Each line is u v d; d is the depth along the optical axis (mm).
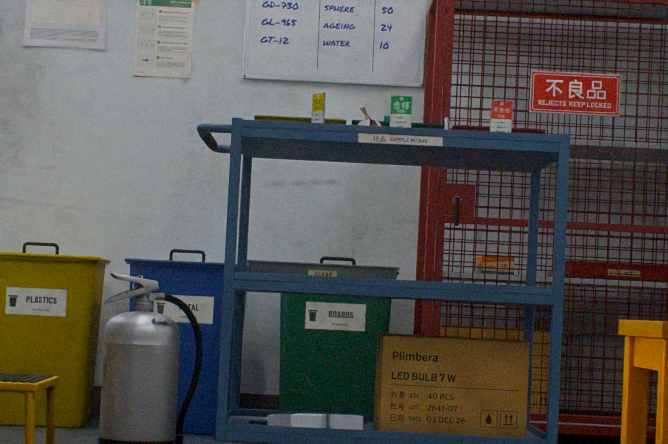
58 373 5451
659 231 5385
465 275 5406
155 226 5940
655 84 5941
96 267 5501
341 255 5938
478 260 5583
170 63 5969
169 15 5977
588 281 5407
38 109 5959
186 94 5965
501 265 5513
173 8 5979
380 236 5943
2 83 5963
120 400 3761
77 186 5945
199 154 5954
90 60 5969
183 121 5960
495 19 5985
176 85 5966
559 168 3856
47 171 5948
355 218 5945
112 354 3782
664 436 2428
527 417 4349
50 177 5947
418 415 3939
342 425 3998
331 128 3860
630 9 5433
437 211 5408
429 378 3943
